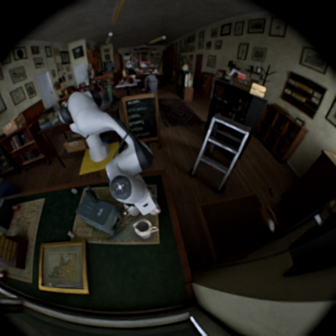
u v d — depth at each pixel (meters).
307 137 1.387
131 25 2.843
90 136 0.766
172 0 1.088
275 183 1.658
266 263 0.279
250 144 2.315
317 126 1.092
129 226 0.623
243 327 0.115
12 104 1.511
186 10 1.591
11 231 0.492
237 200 1.450
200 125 2.621
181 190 1.530
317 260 0.078
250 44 1.620
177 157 1.897
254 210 1.361
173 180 1.621
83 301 0.372
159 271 0.497
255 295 0.122
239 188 1.571
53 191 0.732
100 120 0.358
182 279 0.475
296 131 1.596
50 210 0.640
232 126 1.107
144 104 1.514
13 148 1.311
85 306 0.359
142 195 0.411
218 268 0.707
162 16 2.140
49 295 0.343
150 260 0.526
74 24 1.411
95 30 2.529
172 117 2.825
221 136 1.984
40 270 0.396
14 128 1.026
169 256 0.540
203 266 1.015
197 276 0.629
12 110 1.583
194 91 5.201
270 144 2.188
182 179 1.635
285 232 0.175
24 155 1.545
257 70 1.831
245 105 1.266
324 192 0.711
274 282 0.128
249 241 1.131
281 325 0.053
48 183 1.546
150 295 0.429
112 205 0.551
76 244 0.522
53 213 0.630
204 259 1.055
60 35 1.708
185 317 0.332
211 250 1.105
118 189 0.343
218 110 1.881
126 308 0.384
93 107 0.353
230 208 1.383
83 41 3.178
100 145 0.876
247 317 0.115
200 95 4.690
